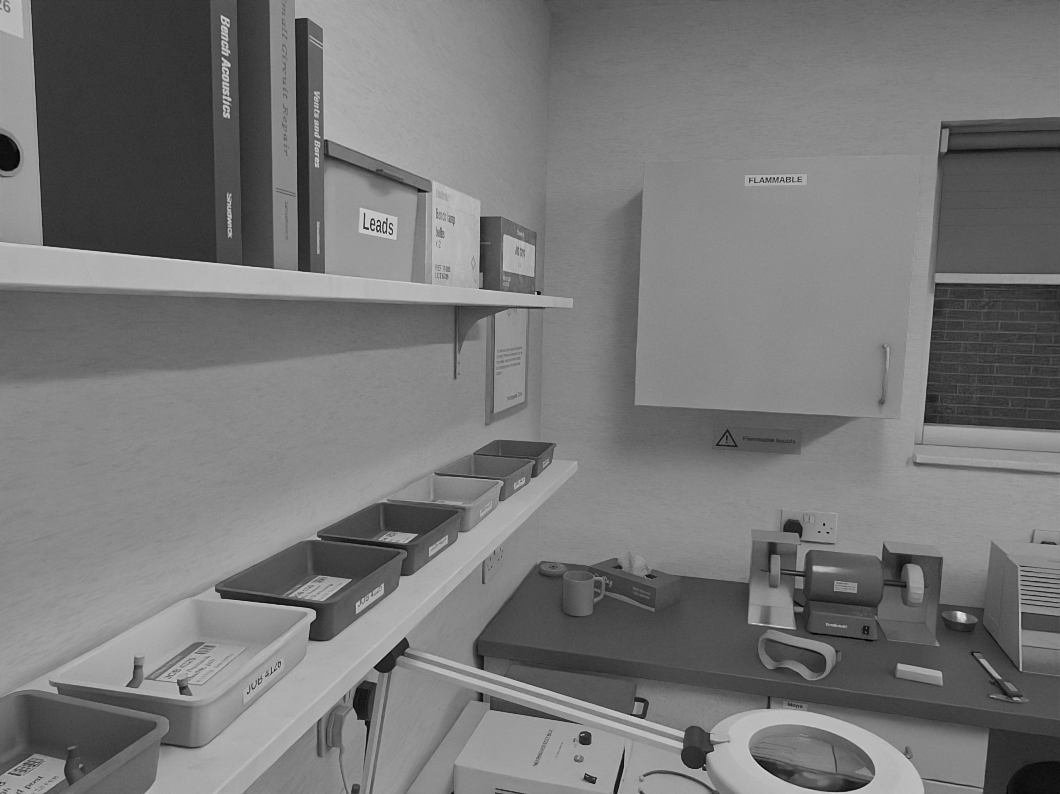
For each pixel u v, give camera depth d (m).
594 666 1.719
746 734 0.898
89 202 0.563
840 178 1.776
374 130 1.190
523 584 2.151
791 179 1.803
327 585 0.865
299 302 1.012
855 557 1.859
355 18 1.115
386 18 1.209
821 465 2.124
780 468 2.153
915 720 1.578
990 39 1.911
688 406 1.921
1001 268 2.045
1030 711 1.514
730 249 1.855
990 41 1.912
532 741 1.442
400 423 1.341
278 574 0.845
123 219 0.556
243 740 0.563
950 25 1.930
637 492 2.265
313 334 1.050
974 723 1.527
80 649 0.695
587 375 2.266
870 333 1.795
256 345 0.926
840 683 1.612
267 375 0.952
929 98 1.960
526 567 2.249
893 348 1.786
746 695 1.668
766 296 1.846
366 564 0.884
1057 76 1.883
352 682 0.683
